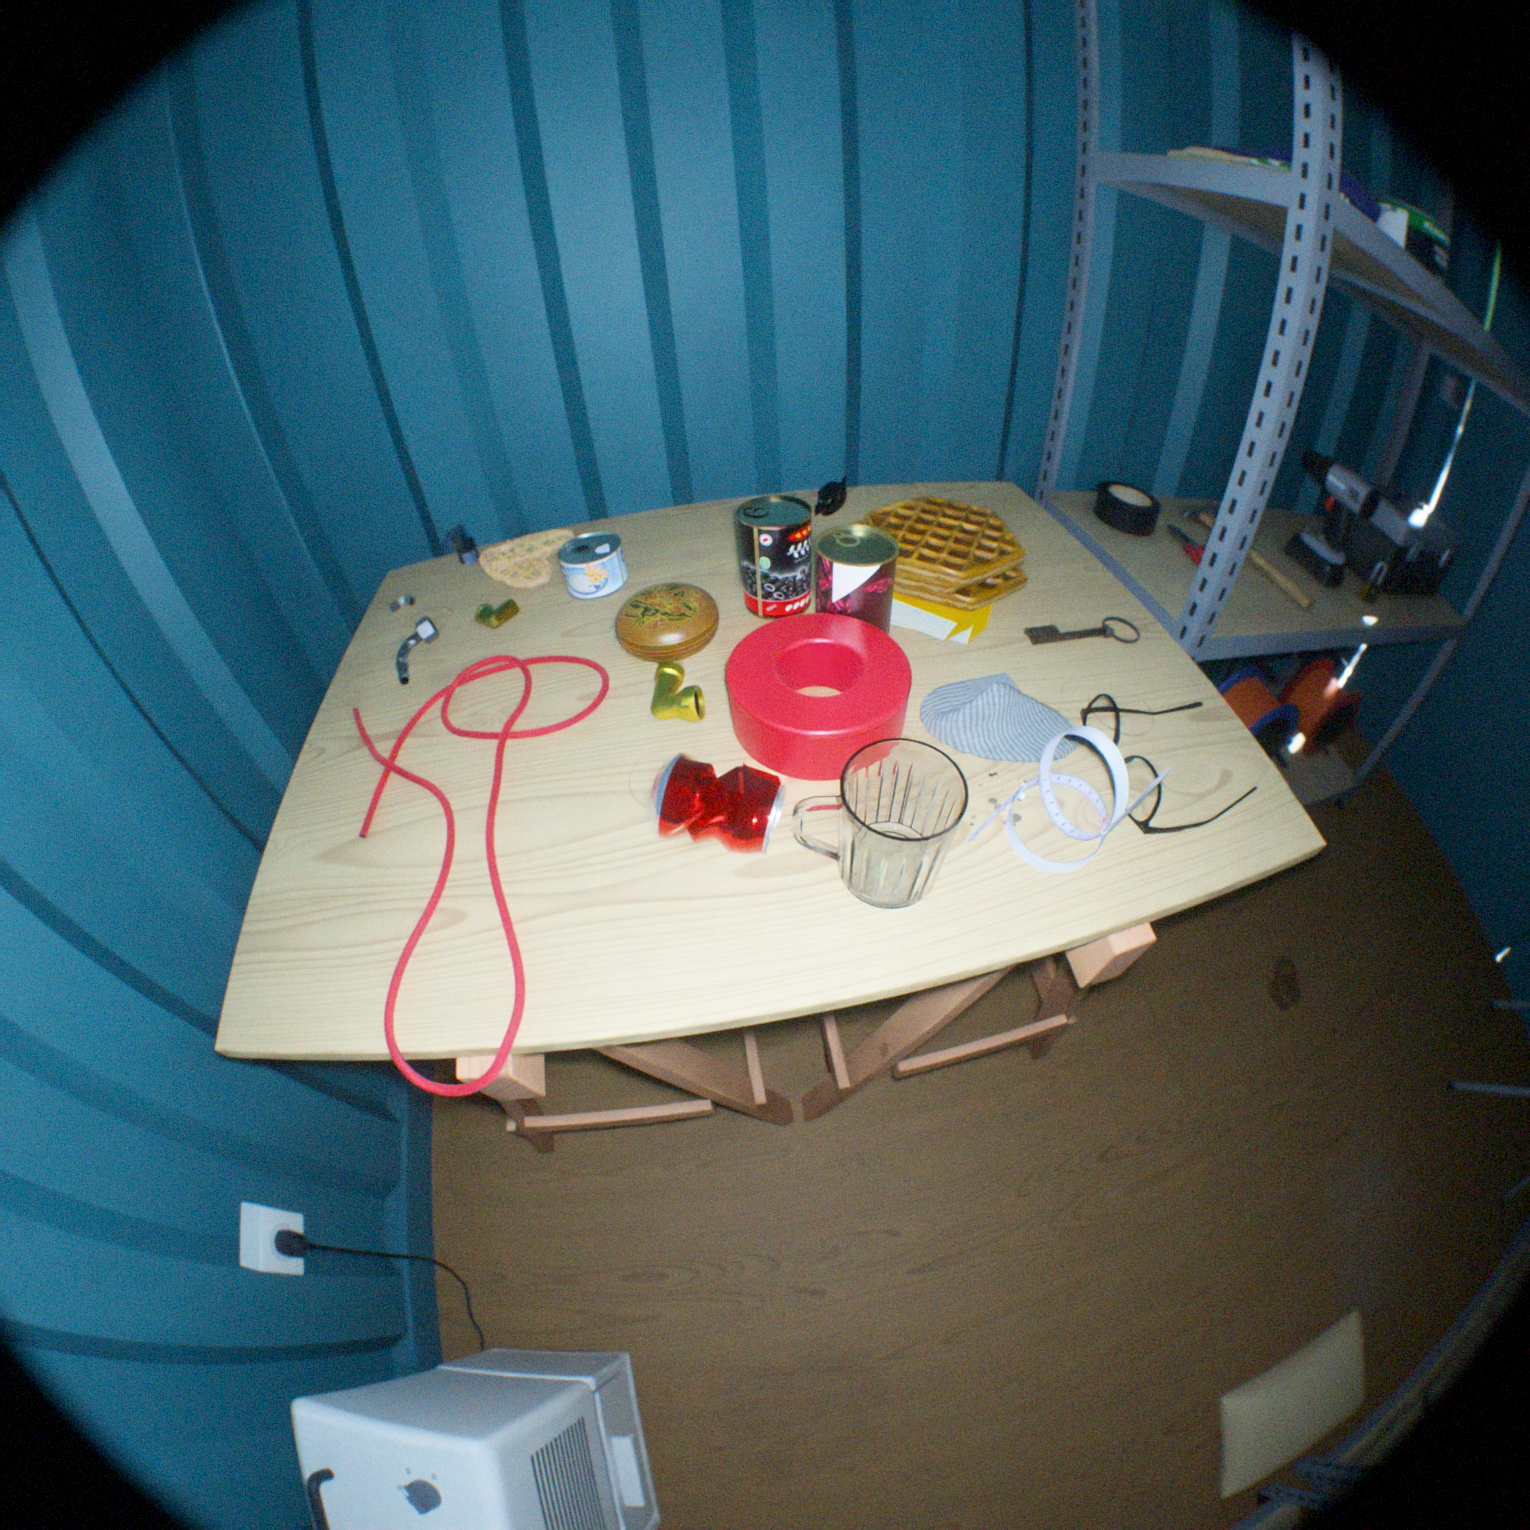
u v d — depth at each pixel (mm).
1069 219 587
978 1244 784
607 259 592
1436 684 1039
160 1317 246
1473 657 870
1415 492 886
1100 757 480
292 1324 422
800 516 559
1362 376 682
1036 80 403
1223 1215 710
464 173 471
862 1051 757
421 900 434
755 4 321
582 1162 925
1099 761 477
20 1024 240
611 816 476
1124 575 758
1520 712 714
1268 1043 901
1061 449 864
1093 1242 746
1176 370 781
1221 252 564
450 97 374
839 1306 744
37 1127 230
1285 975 984
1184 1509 318
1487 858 871
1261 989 978
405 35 266
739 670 492
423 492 788
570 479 863
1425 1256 444
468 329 642
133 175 214
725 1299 764
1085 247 564
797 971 385
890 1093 977
